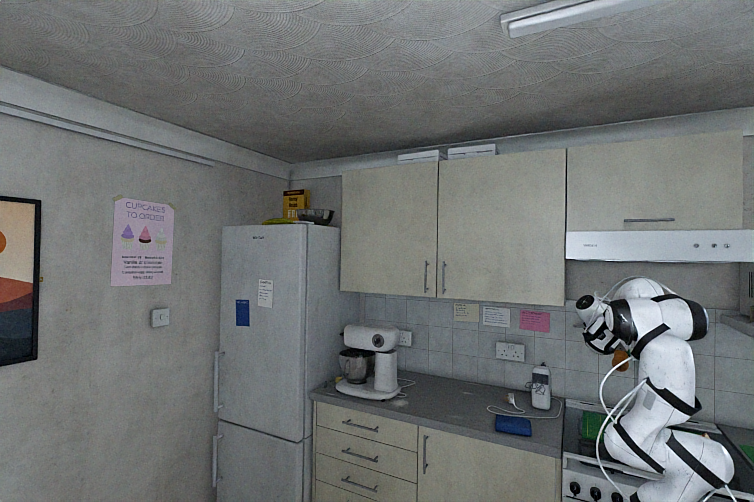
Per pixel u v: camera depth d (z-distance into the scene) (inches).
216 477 89.92
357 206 86.62
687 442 35.45
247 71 53.21
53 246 61.25
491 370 84.28
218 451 86.69
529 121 71.09
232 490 84.43
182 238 81.48
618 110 65.12
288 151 94.81
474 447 64.24
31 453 59.01
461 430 63.73
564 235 66.88
